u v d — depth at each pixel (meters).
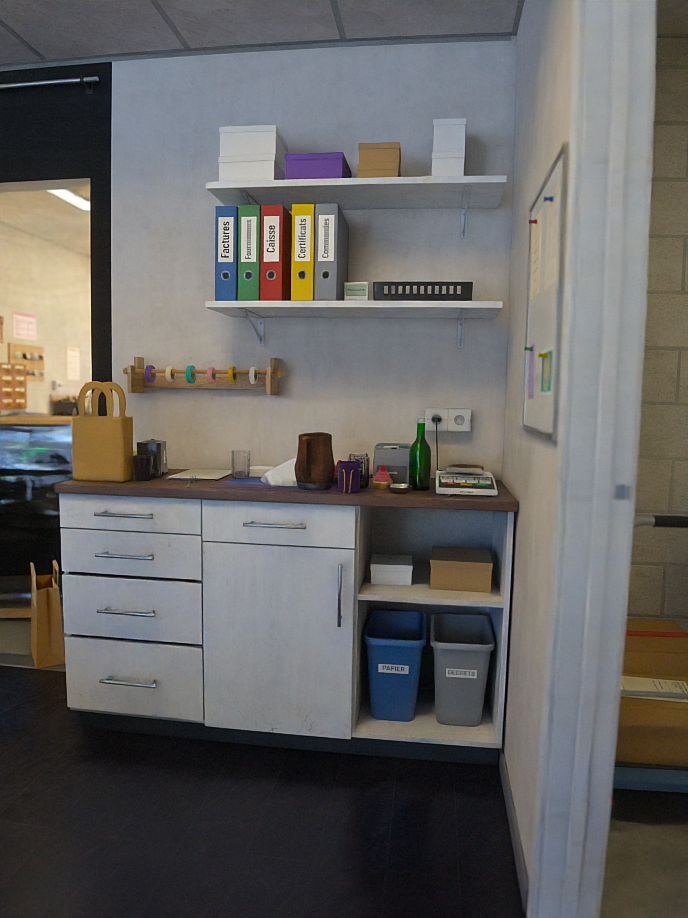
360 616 2.126
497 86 2.260
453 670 2.086
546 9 1.596
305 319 2.428
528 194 1.883
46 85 2.468
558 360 1.329
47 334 5.465
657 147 2.214
